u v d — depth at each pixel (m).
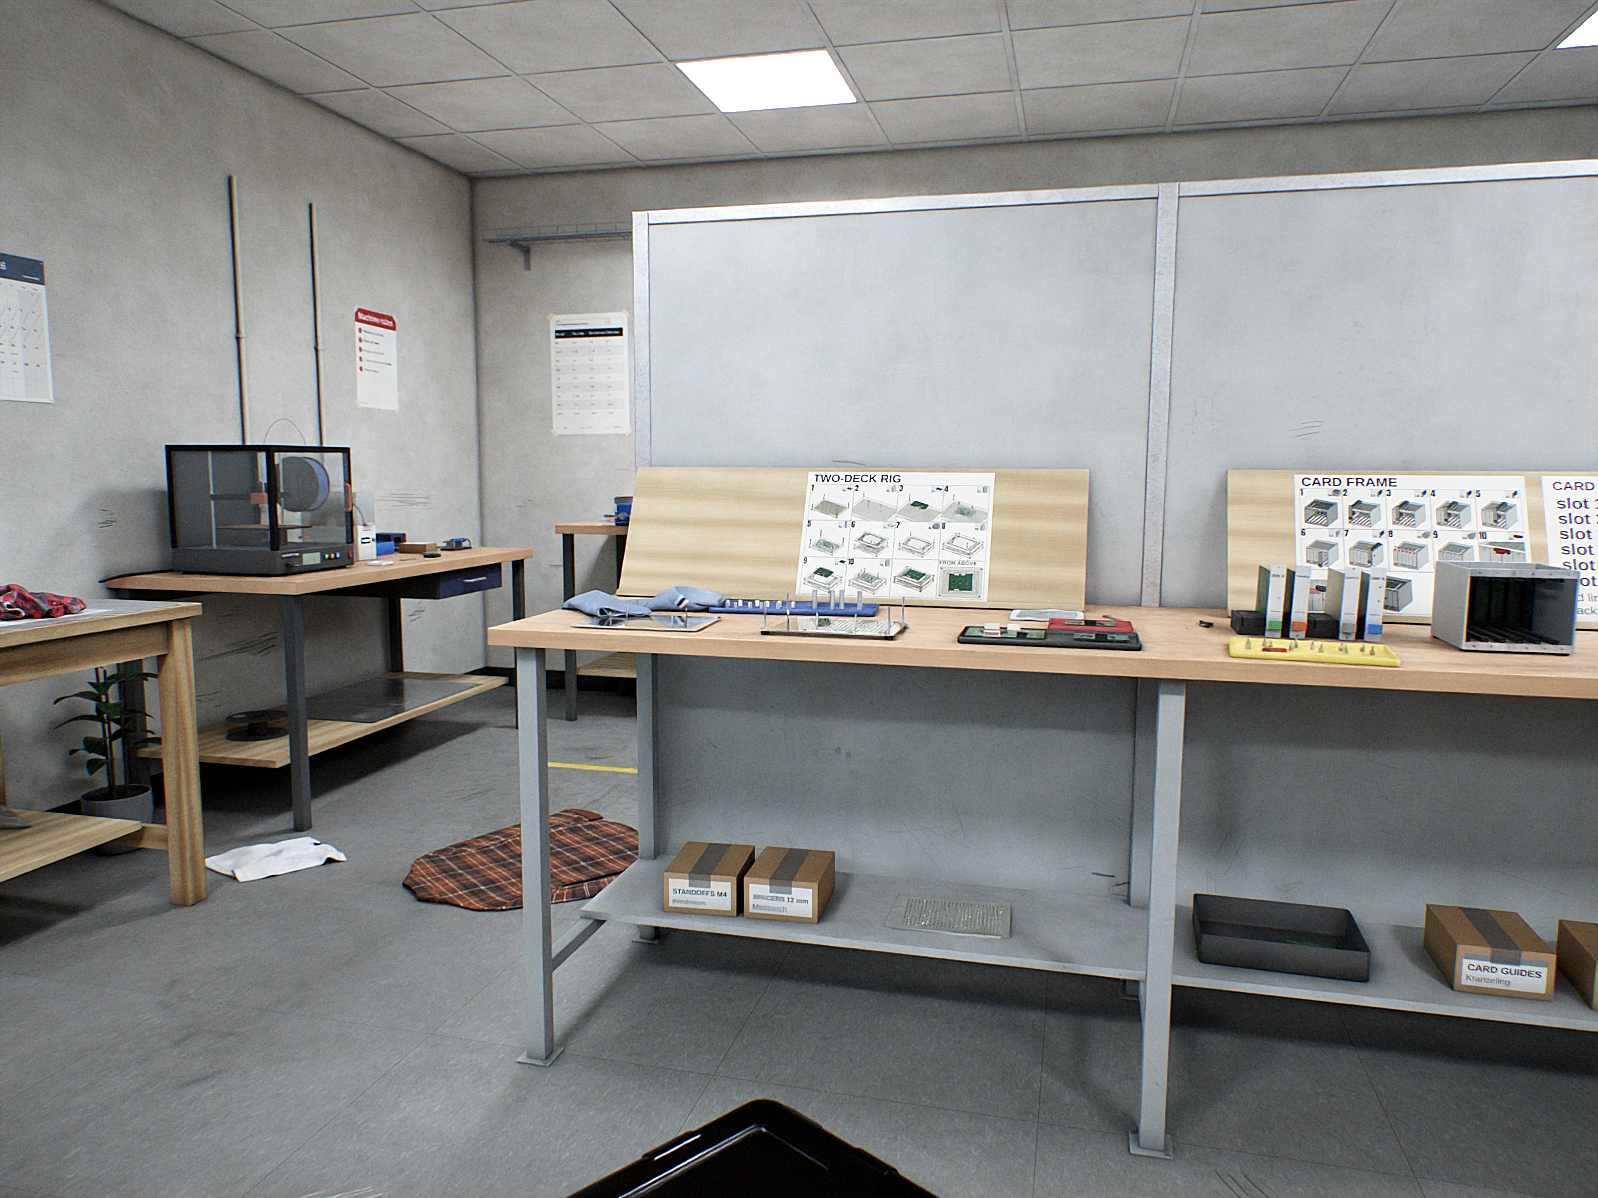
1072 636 1.961
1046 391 2.440
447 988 2.486
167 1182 1.808
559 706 5.426
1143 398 2.392
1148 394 2.389
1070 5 3.503
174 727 2.887
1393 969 2.135
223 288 4.055
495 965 2.602
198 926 2.813
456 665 5.669
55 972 2.554
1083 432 2.431
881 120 4.669
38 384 3.348
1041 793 2.544
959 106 4.484
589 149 5.116
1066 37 3.762
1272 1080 2.127
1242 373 2.338
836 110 4.542
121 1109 2.012
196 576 3.583
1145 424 2.397
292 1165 1.853
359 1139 1.926
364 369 4.862
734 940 2.746
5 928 2.794
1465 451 2.252
